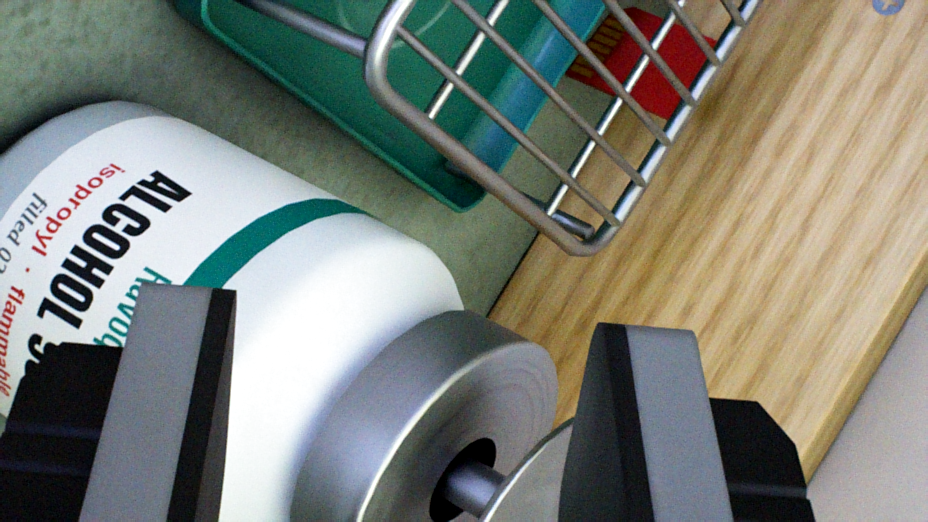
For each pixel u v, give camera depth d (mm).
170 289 130
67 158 295
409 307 280
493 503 257
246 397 268
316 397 269
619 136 469
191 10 312
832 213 442
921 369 444
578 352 458
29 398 123
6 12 290
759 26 462
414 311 280
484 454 289
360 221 290
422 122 315
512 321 467
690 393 126
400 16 295
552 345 461
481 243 451
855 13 453
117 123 304
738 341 443
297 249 278
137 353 123
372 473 261
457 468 279
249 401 268
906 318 449
